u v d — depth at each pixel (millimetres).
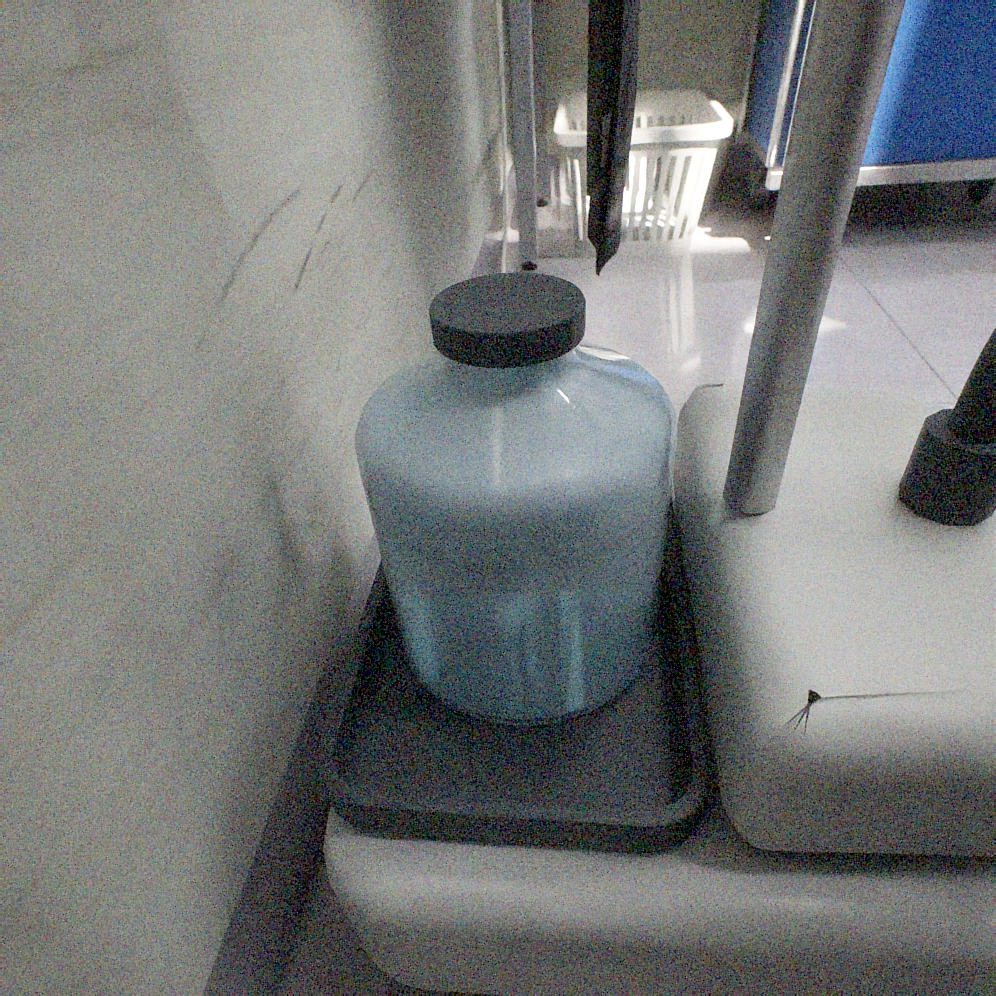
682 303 1177
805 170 231
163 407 293
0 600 213
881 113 1164
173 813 305
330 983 418
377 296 595
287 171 412
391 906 297
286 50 409
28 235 222
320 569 474
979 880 286
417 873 302
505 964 314
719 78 1554
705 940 285
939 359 968
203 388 324
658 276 1281
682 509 422
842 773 241
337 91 492
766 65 1339
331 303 487
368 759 343
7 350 214
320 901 455
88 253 248
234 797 359
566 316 264
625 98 571
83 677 249
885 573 289
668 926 285
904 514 317
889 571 290
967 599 275
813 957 283
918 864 292
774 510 326
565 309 269
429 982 340
